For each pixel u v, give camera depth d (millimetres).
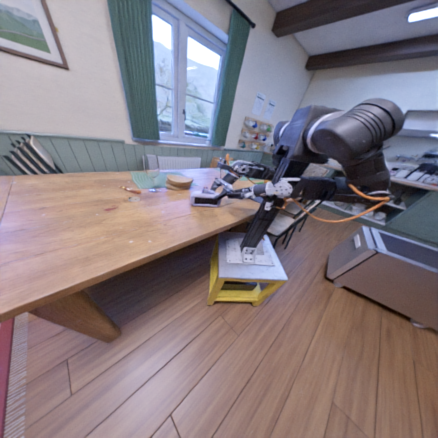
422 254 1051
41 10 815
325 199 421
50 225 424
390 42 1695
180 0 1114
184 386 603
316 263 1370
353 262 970
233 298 844
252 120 2270
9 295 258
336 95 2401
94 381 581
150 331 746
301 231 1852
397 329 936
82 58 997
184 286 983
